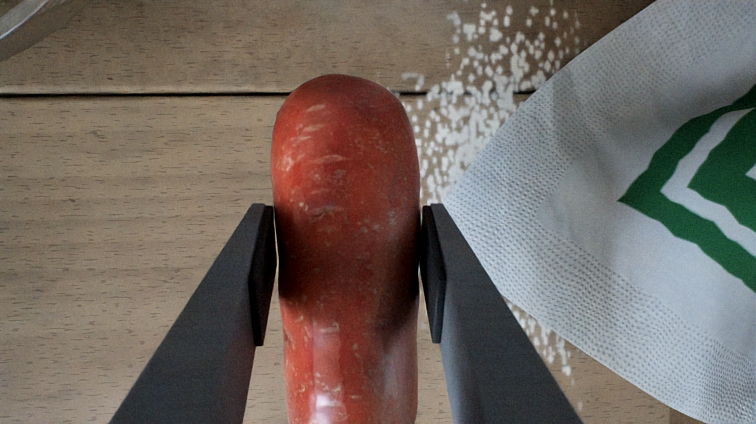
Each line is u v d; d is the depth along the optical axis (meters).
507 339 0.114
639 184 0.207
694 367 0.211
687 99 0.226
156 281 0.215
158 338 0.215
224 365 0.106
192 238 0.217
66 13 0.163
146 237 0.215
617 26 0.230
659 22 0.218
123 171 0.215
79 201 0.213
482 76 0.226
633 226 0.205
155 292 0.215
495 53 0.226
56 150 0.213
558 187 0.217
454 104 0.225
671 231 0.201
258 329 0.137
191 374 0.103
